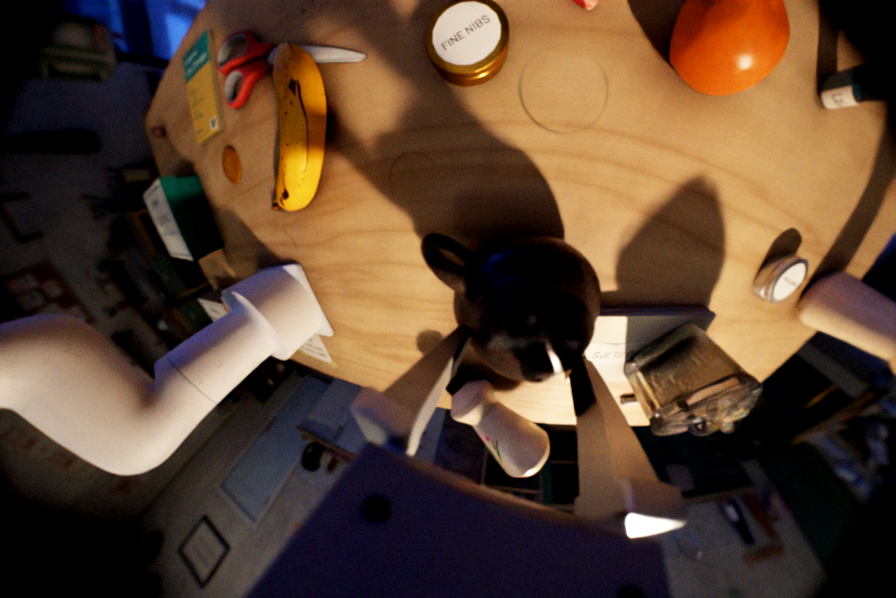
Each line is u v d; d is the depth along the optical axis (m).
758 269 0.077
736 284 0.092
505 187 0.123
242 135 0.133
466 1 0.050
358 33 0.076
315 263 0.209
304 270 0.221
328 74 0.096
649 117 0.068
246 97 0.105
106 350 0.054
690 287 0.112
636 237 0.111
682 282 0.113
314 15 0.067
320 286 0.228
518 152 0.107
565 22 0.053
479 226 0.143
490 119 0.100
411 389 0.071
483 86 0.088
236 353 0.151
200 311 1.443
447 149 0.117
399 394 0.068
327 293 0.232
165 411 0.080
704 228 0.086
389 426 0.053
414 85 0.095
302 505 1.265
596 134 0.086
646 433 1.313
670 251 0.106
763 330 0.094
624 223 0.110
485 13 0.053
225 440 1.642
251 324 0.173
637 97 0.065
